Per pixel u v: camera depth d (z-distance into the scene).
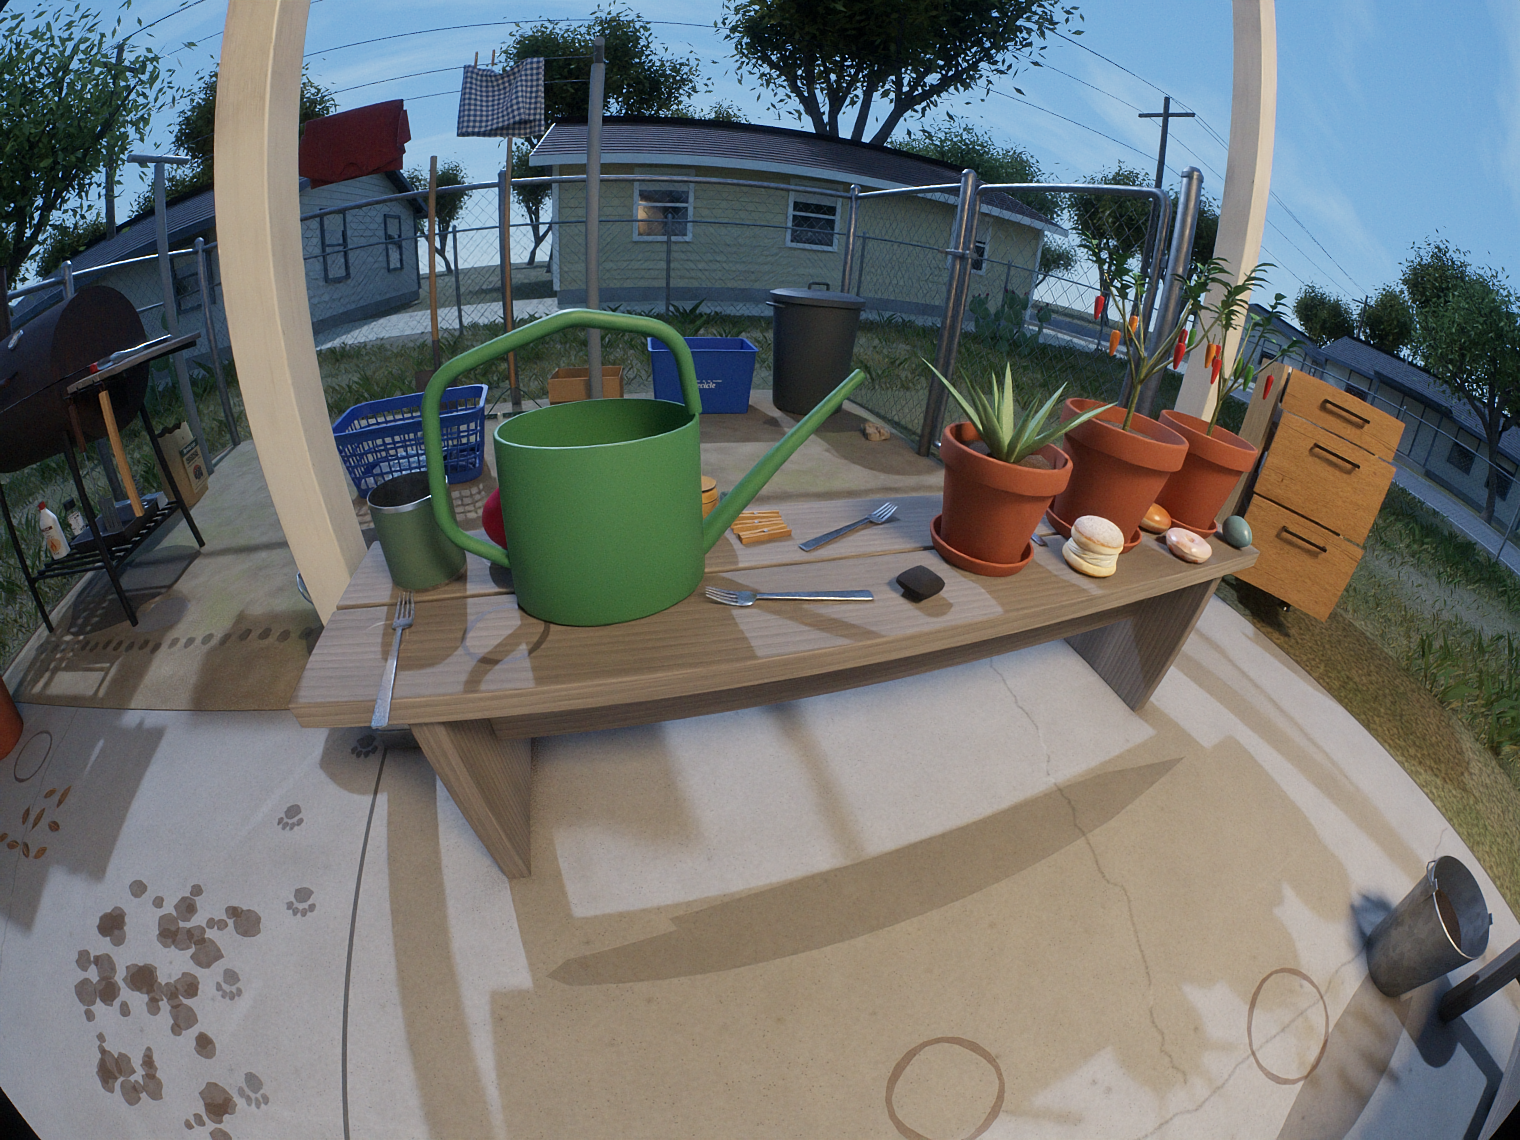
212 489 1.665
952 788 0.875
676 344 0.486
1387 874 0.502
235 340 0.422
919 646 0.578
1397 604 1.547
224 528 1.398
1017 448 0.614
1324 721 0.941
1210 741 0.936
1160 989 0.498
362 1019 0.408
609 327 0.452
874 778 0.894
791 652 0.526
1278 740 0.910
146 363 0.886
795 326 2.455
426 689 0.432
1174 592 0.922
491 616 0.532
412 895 0.598
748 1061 0.477
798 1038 0.507
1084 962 0.568
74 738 0.520
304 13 0.266
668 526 0.519
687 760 0.905
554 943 0.589
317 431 0.558
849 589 0.626
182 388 1.531
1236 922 0.558
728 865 0.735
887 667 0.815
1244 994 0.438
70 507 0.824
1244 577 1.296
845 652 0.545
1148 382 1.158
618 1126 0.380
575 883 0.677
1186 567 0.736
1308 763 0.831
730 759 0.915
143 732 0.642
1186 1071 0.365
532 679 0.462
